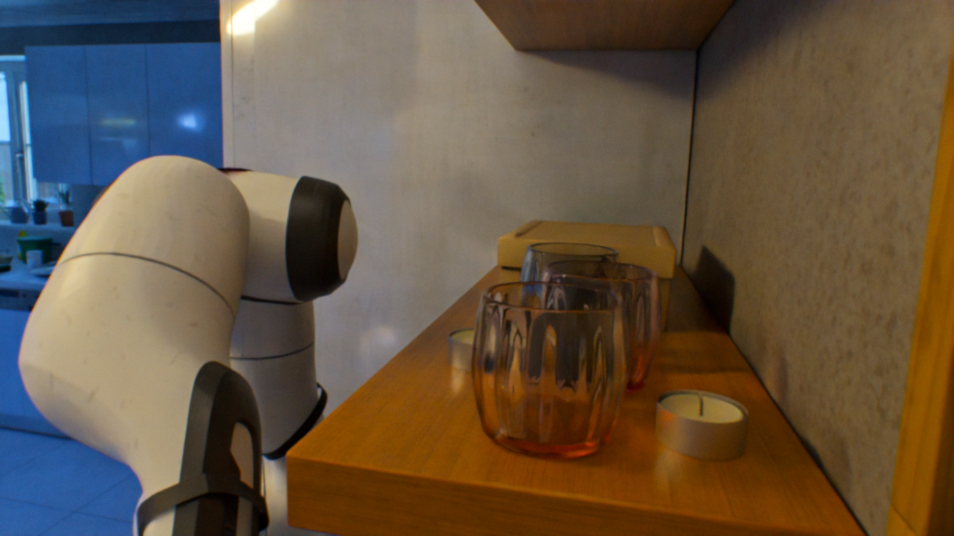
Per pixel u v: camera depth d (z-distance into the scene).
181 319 0.344
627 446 0.280
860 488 0.229
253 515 0.312
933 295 0.148
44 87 3.462
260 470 0.329
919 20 0.207
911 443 0.155
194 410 0.303
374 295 0.895
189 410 0.303
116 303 0.333
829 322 0.271
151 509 0.274
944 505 0.145
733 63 0.530
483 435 0.287
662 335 0.465
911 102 0.209
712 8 0.553
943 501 0.145
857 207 0.249
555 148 0.808
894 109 0.221
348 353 0.918
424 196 0.858
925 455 0.148
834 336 0.264
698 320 0.513
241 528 0.296
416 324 0.887
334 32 0.855
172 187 0.392
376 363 0.910
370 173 0.871
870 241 0.234
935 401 0.145
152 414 0.300
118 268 0.346
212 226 0.393
